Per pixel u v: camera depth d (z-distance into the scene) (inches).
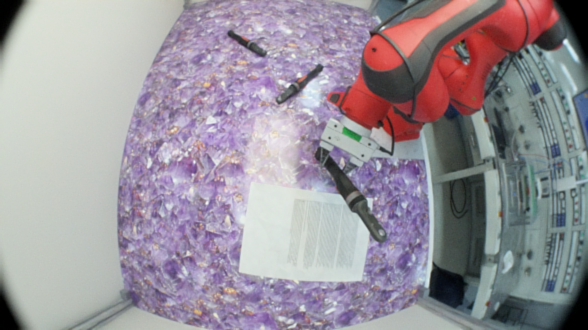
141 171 20.51
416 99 6.68
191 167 21.46
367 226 10.32
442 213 50.25
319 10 30.84
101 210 15.31
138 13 15.35
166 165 21.13
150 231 19.00
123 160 20.43
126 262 17.25
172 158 21.42
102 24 9.34
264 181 22.00
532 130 20.45
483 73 8.44
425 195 23.70
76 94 9.51
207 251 19.50
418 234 22.29
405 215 22.72
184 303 17.35
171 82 23.81
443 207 50.77
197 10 28.57
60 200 8.10
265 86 24.81
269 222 21.02
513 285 17.44
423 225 22.66
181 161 21.47
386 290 20.14
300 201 21.88
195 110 23.12
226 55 25.64
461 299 27.28
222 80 24.49
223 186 21.39
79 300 6.51
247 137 22.95
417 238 22.15
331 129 13.22
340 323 18.66
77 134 10.92
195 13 28.25
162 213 19.77
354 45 28.83
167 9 22.60
